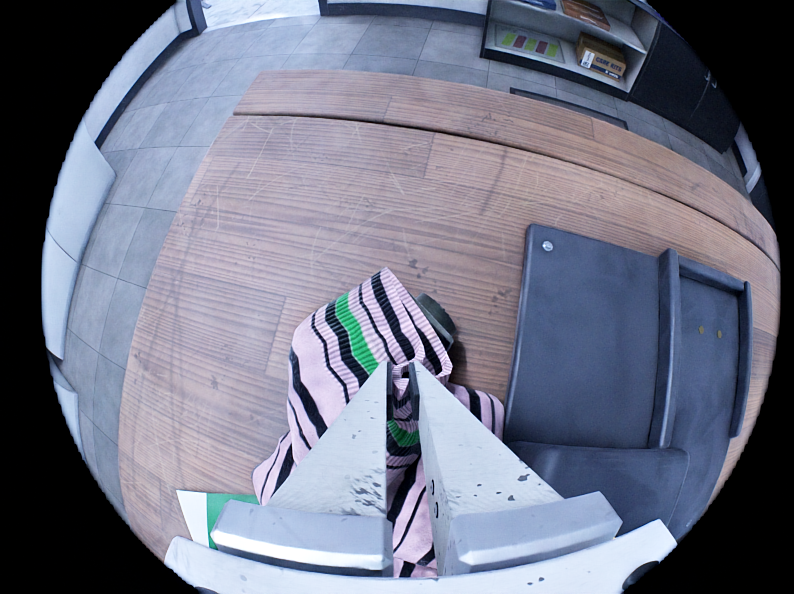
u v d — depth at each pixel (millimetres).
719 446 167
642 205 239
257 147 252
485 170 244
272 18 1781
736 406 172
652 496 108
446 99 267
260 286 217
